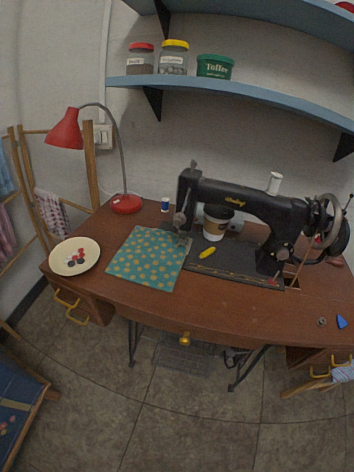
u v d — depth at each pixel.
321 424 0.522
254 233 0.605
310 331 0.326
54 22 0.375
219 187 0.391
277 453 0.446
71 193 0.853
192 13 0.343
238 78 0.443
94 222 0.567
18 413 0.334
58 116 0.630
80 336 0.917
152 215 0.629
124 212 0.615
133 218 0.604
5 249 0.716
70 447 0.415
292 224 0.379
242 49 0.386
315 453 0.388
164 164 0.664
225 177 0.637
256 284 0.429
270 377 0.811
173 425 0.605
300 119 0.459
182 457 0.471
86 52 0.460
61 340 0.867
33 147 0.747
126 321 1.051
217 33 0.372
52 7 0.328
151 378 0.797
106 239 0.510
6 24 0.303
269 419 0.612
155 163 0.670
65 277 0.388
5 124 0.593
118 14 0.365
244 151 0.569
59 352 0.806
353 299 0.392
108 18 0.368
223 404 0.701
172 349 0.856
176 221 0.420
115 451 0.457
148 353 0.909
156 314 0.351
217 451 0.496
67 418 0.533
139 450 0.482
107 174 0.744
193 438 0.554
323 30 0.240
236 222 0.646
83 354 0.835
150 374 0.814
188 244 0.523
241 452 0.482
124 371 0.806
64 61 0.484
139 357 0.883
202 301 0.386
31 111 0.633
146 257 0.466
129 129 0.615
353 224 0.581
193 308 0.370
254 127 0.517
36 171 0.831
